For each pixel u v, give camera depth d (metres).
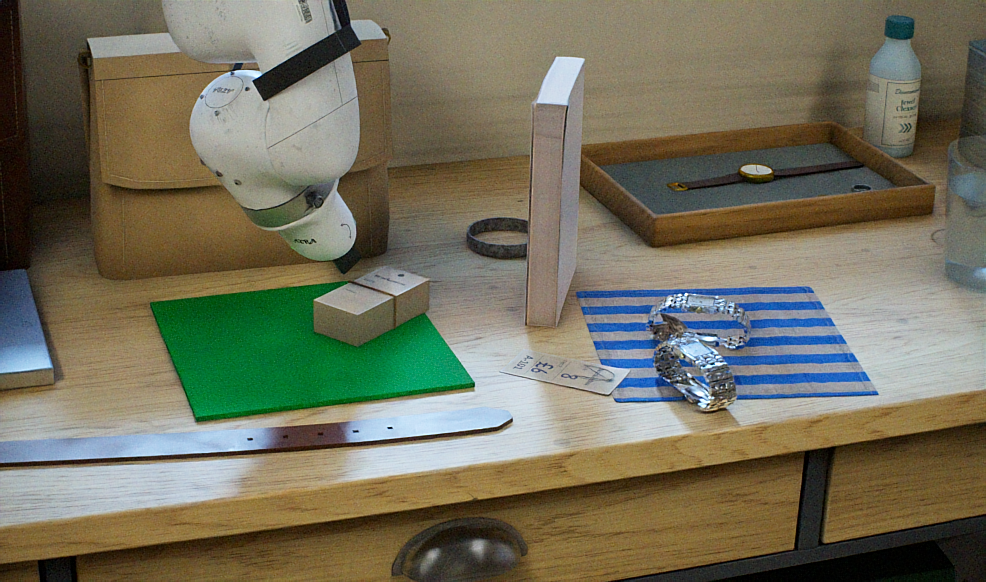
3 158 1.554
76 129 1.752
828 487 1.472
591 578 1.427
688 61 1.932
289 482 1.283
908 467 1.487
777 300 1.584
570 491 1.389
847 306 1.579
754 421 1.383
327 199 1.389
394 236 1.696
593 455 1.341
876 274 1.644
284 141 1.306
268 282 1.595
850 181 1.837
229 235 1.595
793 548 1.482
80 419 1.358
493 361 1.465
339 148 1.320
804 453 1.447
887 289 1.614
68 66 1.726
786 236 1.721
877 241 1.716
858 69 2.001
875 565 1.771
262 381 1.413
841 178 1.845
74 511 1.237
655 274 1.631
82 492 1.261
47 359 1.413
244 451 1.316
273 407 1.375
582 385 1.427
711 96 1.956
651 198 1.778
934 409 1.428
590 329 1.522
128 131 1.531
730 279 1.625
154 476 1.285
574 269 1.631
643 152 1.871
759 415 1.392
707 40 1.929
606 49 1.897
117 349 1.467
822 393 1.425
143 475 1.285
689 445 1.365
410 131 1.863
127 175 1.539
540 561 1.406
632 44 1.904
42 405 1.376
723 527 1.449
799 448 1.399
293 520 1.283
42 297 1.554
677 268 1.645
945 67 2.036
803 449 1.401
